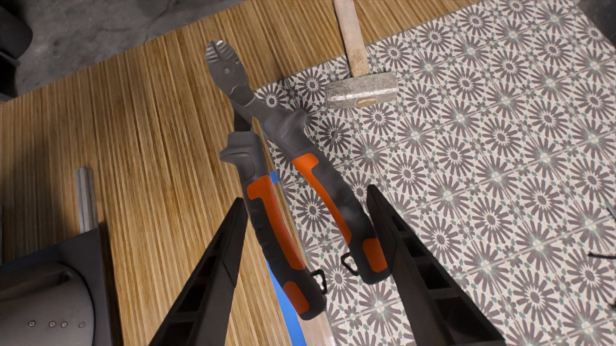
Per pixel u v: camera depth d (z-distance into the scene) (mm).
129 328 417
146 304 424
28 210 501
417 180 421
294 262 141
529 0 483
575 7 467
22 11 1808
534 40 460
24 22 1772
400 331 367
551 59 447
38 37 1710
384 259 140
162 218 461
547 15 470
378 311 378
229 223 134
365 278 138
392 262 118
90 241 438
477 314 81
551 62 445
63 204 494
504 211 392
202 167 477
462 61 467
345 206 142
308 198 436
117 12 1673
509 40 466
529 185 397
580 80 430
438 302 89
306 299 137
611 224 368
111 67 572
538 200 390
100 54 1591
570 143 405
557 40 455
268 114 157
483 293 367
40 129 551
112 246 458
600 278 353
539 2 479
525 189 396
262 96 500
